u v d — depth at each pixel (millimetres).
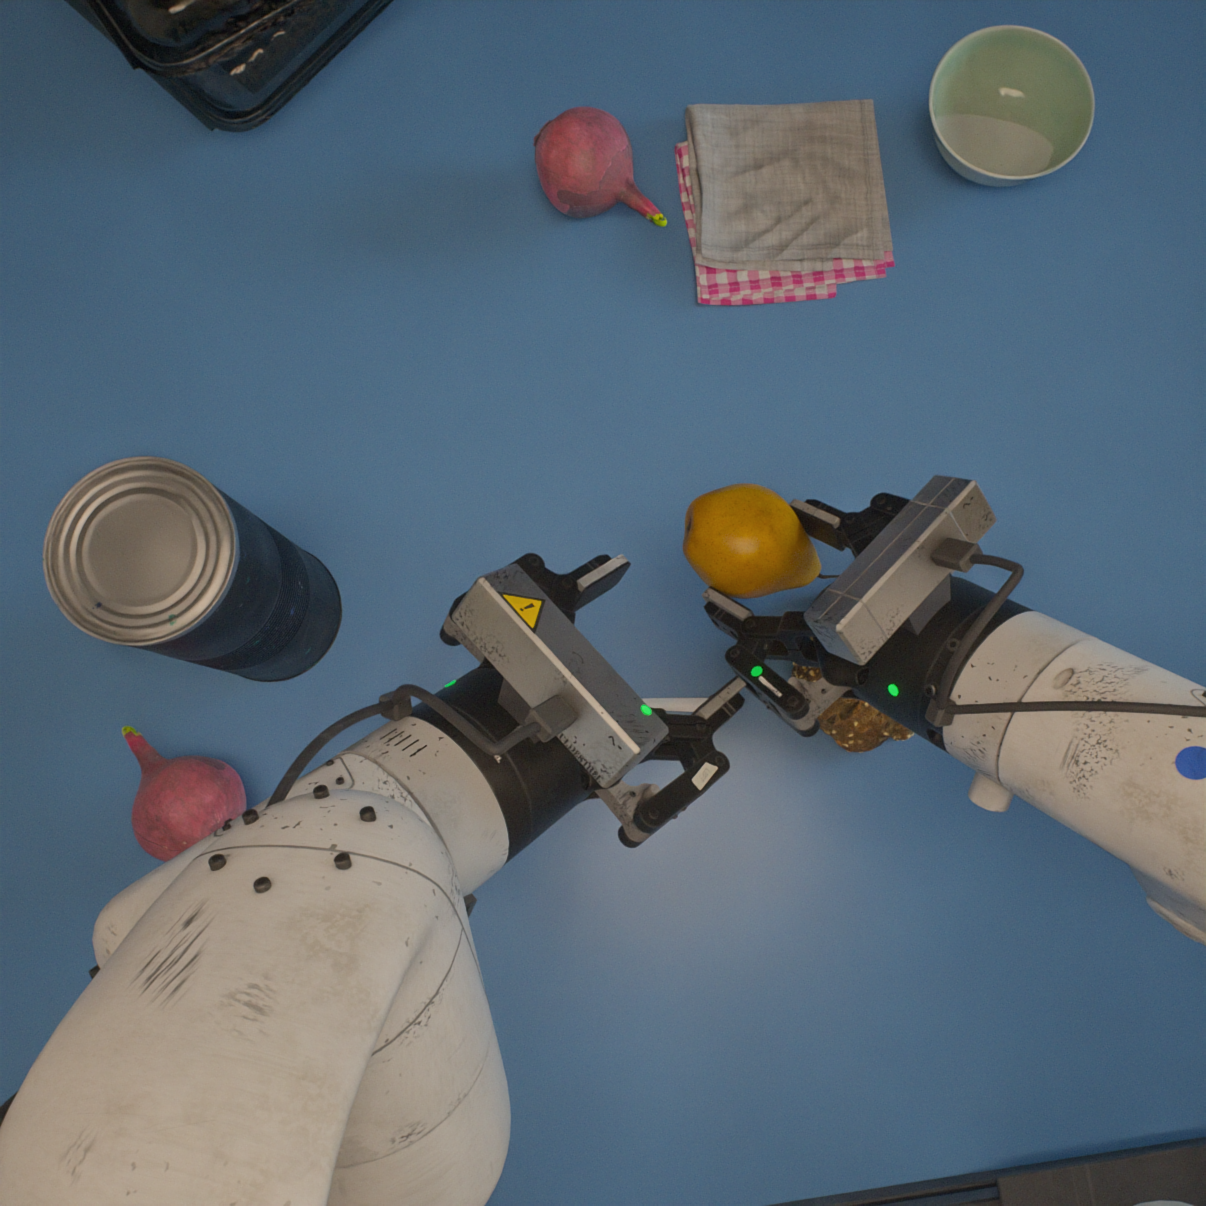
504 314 731
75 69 759
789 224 730
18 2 767
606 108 752
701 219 724
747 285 728
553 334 729
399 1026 241
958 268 734
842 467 714
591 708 353
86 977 670
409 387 724
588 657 367
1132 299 730
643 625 700
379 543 709
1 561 708
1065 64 706
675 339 728
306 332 730
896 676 440
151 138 751
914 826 680
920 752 687
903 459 715
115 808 685
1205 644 696
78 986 669
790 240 728
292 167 747
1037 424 718
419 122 752
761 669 492
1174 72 754
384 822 255
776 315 730
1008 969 667
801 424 719
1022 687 395
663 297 732
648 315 730
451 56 759
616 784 427
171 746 690
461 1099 269
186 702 694
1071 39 758
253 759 689
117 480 511
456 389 723
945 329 728
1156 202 740
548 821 399
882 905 673
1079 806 379
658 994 666
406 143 749
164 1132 182
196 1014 201
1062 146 712
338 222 741
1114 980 666
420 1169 265
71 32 763
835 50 758
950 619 428
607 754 355
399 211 742
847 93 753
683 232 739
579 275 735
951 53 702
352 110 753
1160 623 698
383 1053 241
